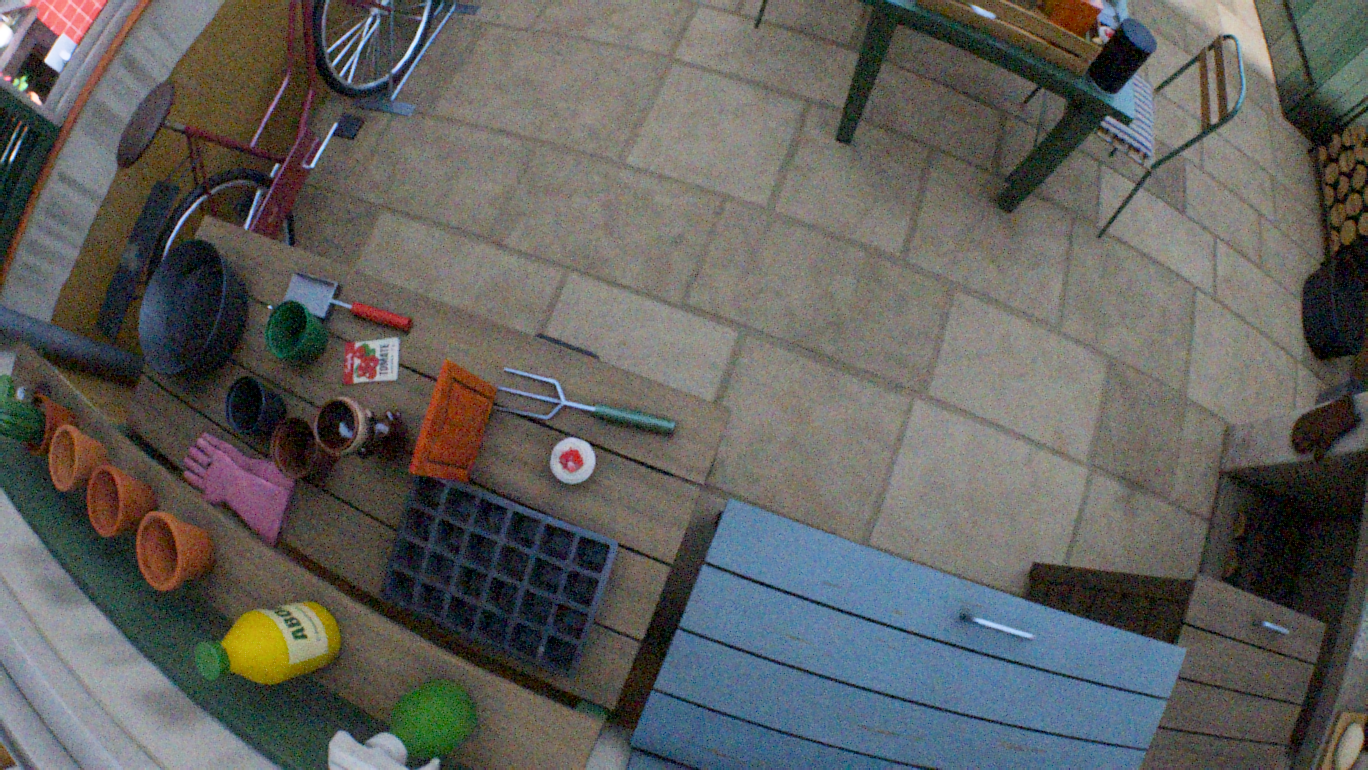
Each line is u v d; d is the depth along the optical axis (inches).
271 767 18.01
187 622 23.09
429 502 38.26
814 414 72.23
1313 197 74.23
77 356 50.90
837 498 70.54
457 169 79.76
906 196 76.26
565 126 79.99
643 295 75.61
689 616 35.94
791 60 80.45
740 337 74.25
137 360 61.88
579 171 78.68
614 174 78.38
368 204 79.88
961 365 72.36
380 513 38.94
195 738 16.58
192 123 60.80
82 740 12.41
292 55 59.44
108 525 22.15
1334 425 43.84
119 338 60.98
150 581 20.91
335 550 38.64
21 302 42.67
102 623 18.79
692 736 34.68
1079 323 72.47
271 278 42.29
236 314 39.96
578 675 36.75
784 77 79.97
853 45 80.83
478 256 77.35
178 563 20.99
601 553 37.88
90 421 25.86
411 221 78.84
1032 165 64.03
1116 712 32.92
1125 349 71.57
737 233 76.23
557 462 37.23
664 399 39.33
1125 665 33.50
